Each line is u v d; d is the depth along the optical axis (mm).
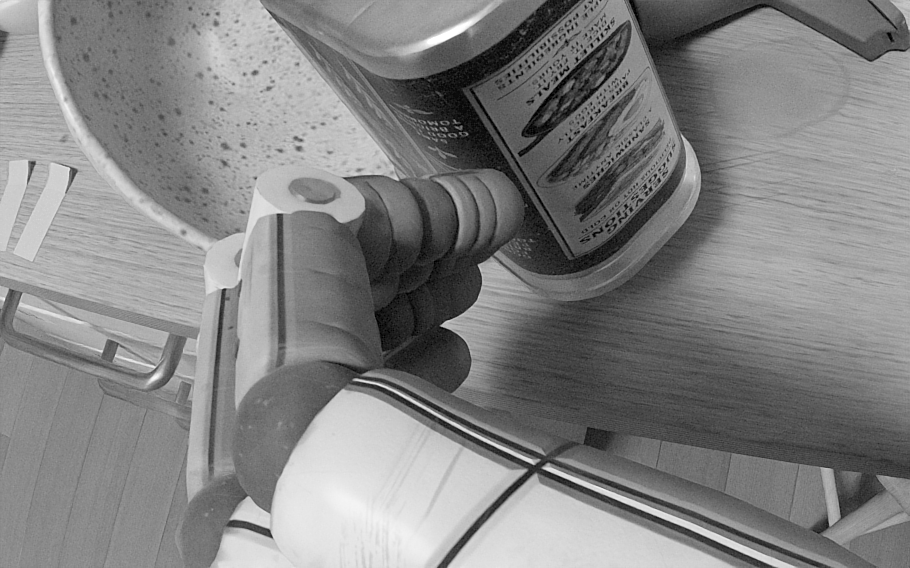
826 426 205
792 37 256
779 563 53
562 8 133
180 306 261
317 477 57
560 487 57
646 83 158
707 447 229
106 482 1044
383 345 139
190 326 259
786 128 243
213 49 249
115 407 1087
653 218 180
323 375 66
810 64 250
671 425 215
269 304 73
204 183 225
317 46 167
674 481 60
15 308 369
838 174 233
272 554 66
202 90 243
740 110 248
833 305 218
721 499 59
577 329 231
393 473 57
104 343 490
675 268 232
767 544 54
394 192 99
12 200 299
